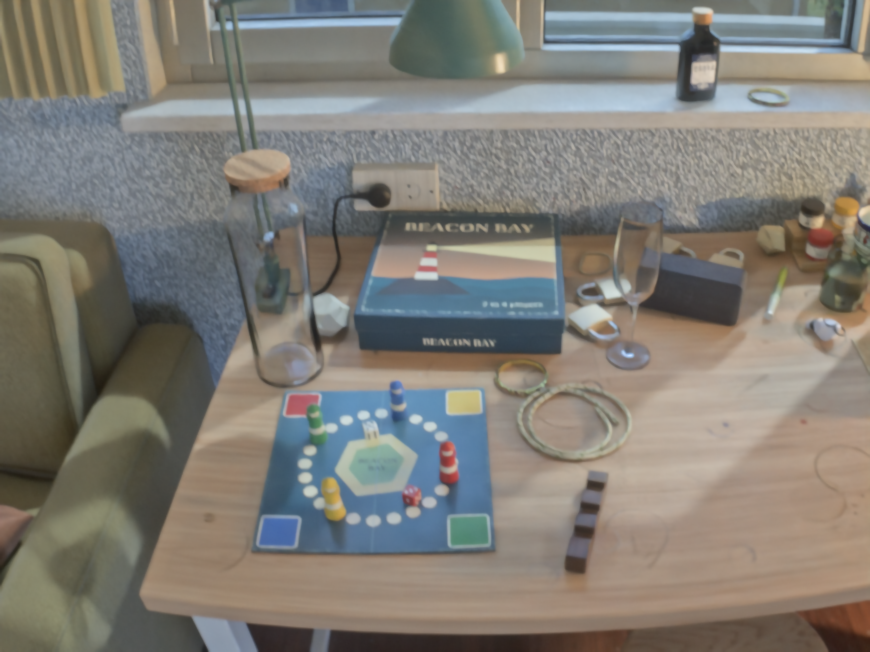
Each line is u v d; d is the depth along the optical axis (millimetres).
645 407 946
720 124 1199
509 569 730
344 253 1254
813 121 1202
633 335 1075
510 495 820
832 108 1208
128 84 1202
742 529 769
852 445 870
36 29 1084
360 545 746
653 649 927
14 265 1047
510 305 1037
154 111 1178
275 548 734
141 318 1390
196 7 1211
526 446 888
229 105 1199
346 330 1077
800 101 1233
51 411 1094
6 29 1090
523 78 1305
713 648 924
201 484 808
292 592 691
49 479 1159
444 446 814
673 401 955
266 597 682
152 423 1105
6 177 1262
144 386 1156
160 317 1390
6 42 1093
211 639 753
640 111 1189
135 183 1275
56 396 1094
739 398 956
